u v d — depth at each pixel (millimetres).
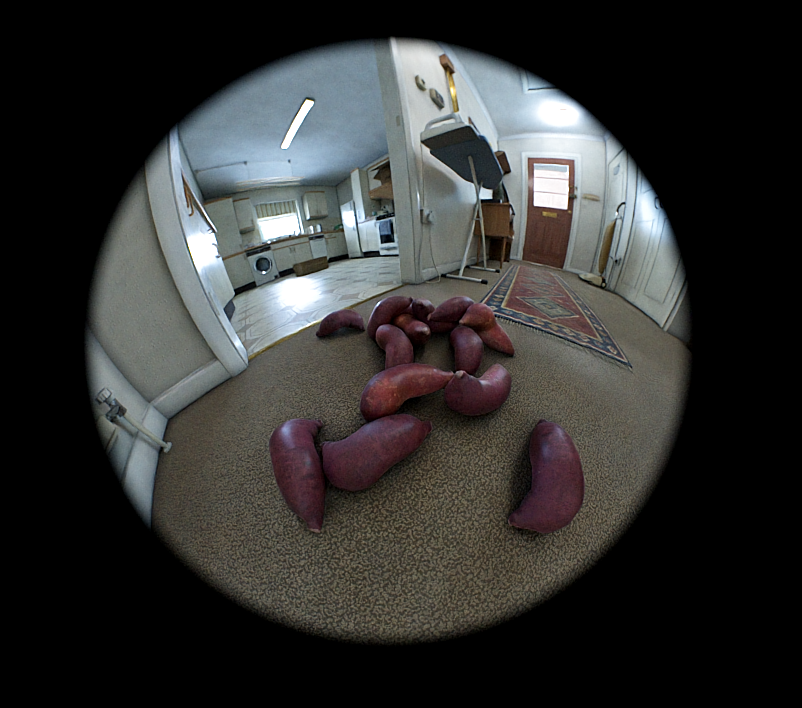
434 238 941
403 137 457
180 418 229
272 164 1629
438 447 208
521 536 79
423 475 177
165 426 192
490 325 340
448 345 415
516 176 1546
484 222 1264
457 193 961
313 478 138
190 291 230
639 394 127
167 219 119
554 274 1326
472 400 205
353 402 296
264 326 693
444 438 218
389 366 311
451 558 83
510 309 558
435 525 120
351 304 762
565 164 856
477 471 166
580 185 889
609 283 959
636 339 261
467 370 285
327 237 3707
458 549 90
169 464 121
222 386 346
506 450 179
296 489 120
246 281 2690
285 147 1300
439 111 467
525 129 822
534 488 102
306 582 57
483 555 76
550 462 103
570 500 63
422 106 390
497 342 345
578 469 78
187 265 205
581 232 1297
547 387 249
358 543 107
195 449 174
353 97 689
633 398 132
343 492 163
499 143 1315
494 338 347
